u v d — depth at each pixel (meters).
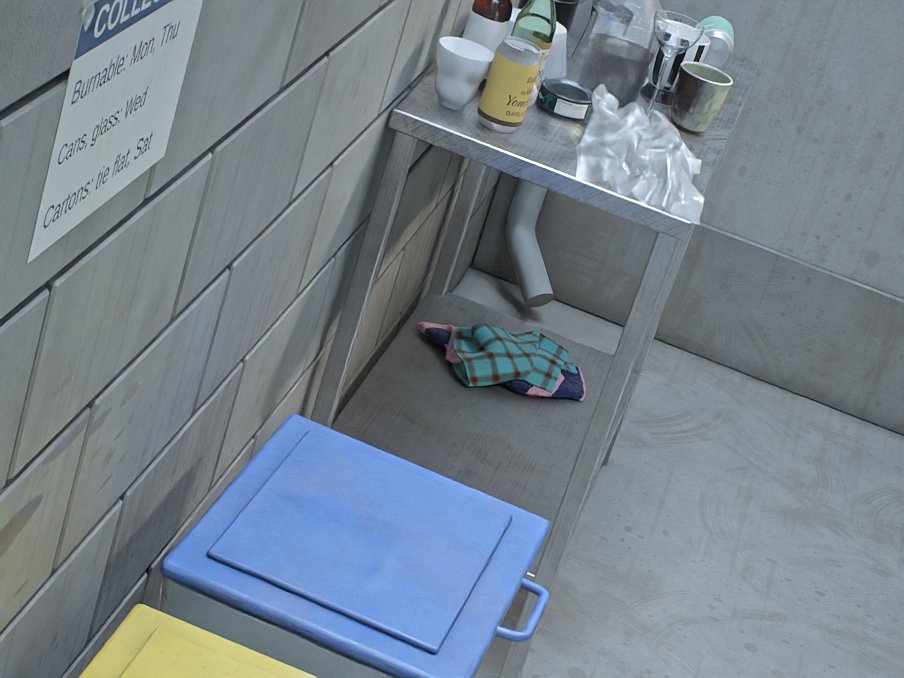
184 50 1.880
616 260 4.606
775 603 3.773
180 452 2.477
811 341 4.560
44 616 2.135
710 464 4.186
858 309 4.509
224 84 2.061
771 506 4.103
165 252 2.076
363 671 2.254
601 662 3.434
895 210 4.425
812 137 4.415
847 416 4.588
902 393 4.549
